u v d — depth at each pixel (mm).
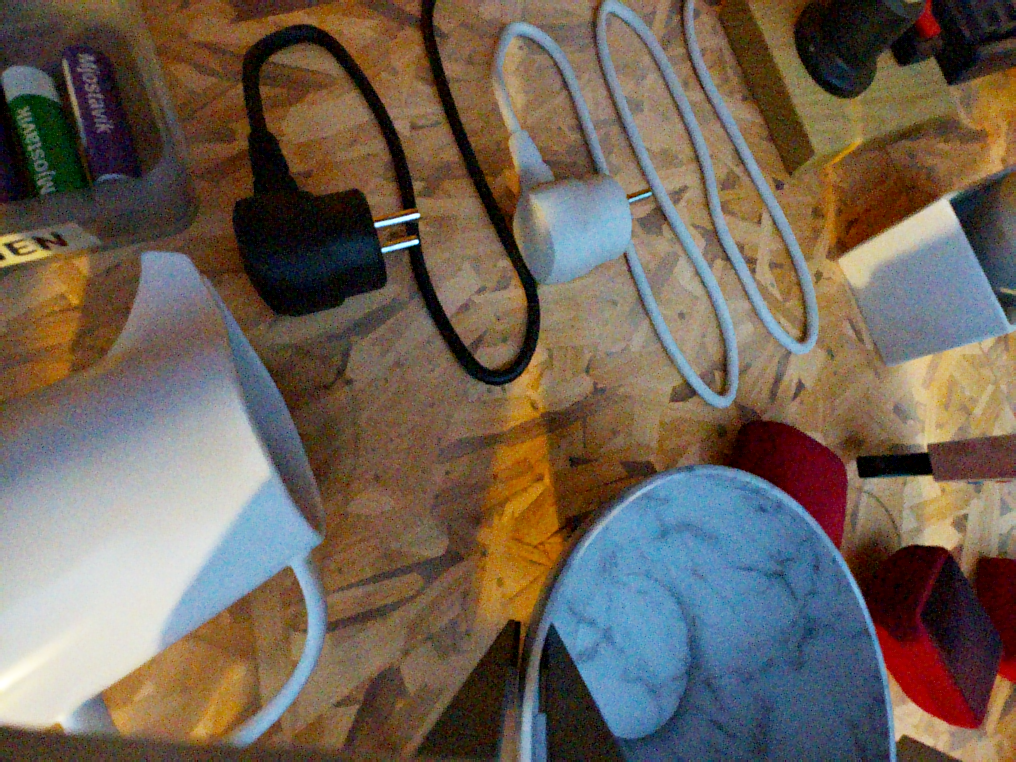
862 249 266
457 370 200
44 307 163
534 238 195
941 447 215
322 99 208
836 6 261
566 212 189
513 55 243
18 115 157
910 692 213
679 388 231
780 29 277
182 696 153
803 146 270
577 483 206
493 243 218
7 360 157
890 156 318
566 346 218
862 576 240
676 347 228
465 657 179
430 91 225
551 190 190
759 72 281
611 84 253
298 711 160
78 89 164
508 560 191
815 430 250
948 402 284
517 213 202
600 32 257
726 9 288
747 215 268
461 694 101
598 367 220
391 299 198
